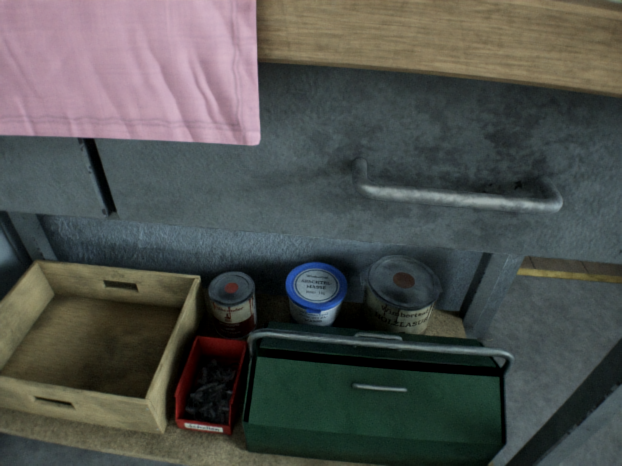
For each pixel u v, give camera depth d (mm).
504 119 242
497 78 189
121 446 695
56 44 184
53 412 710
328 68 233
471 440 607
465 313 941
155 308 937
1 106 205
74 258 1039
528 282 1287
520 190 273
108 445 694
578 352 1076
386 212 295
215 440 715
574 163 256
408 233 306
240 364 758
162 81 192
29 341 844
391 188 242
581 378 1011
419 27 177
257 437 657
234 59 184
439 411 625
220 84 191
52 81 195
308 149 268
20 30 181
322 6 175
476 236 302
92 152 294
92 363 814
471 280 969
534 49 178
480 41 178
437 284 813
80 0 173
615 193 266
